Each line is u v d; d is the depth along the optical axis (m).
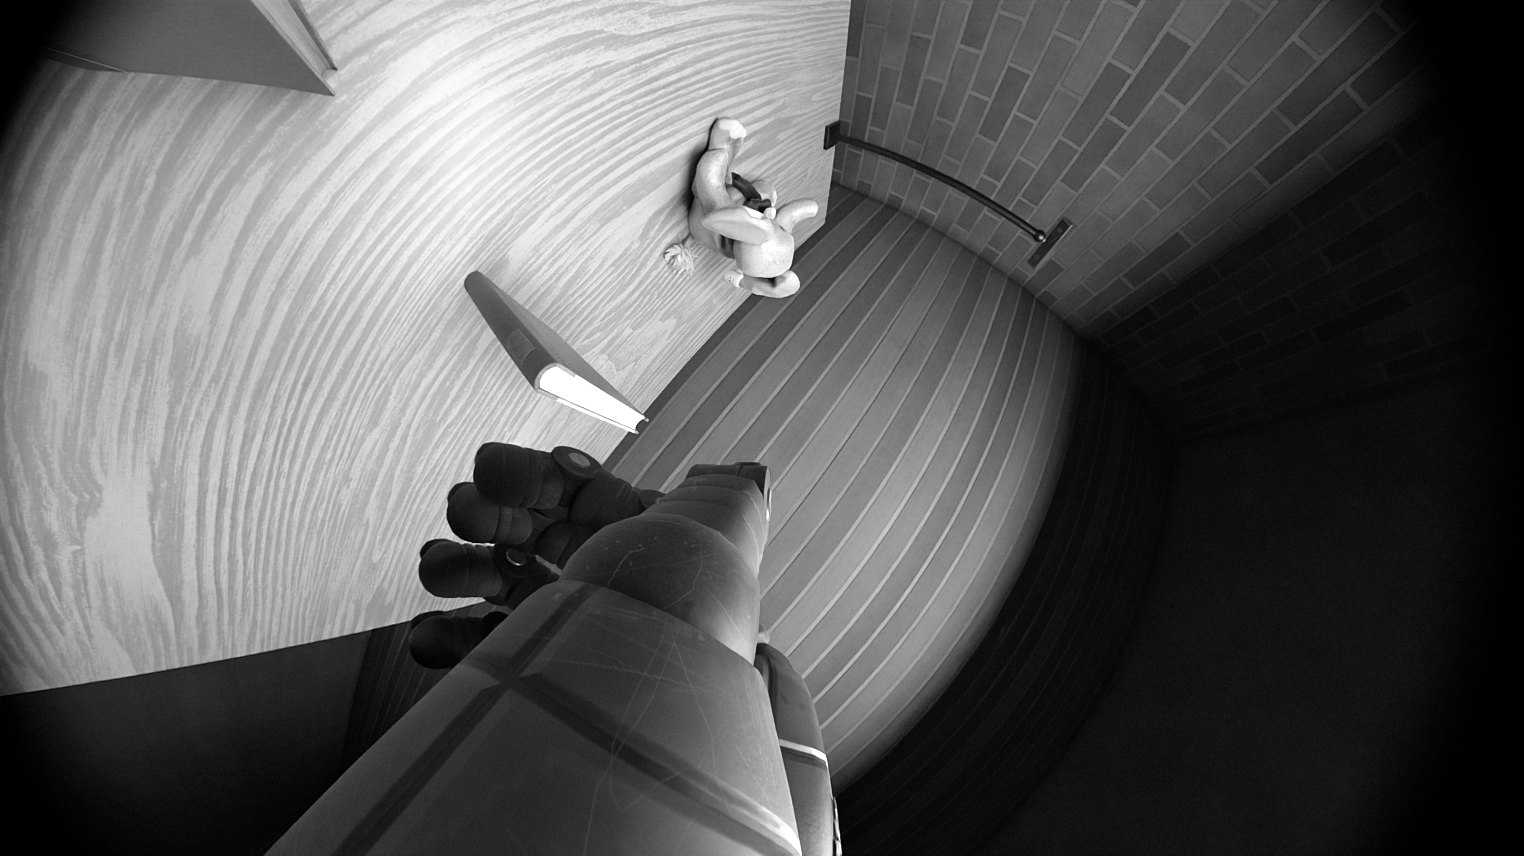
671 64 0.182
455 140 0.111
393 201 0.102
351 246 0.092
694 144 0.293
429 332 0.193
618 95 0.180
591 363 0.432
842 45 0.273
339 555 0.163
